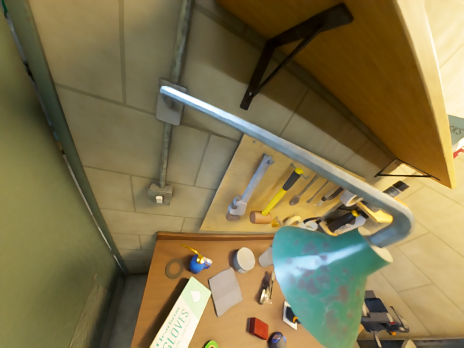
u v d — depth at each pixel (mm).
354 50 145
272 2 141
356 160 557
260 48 248
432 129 196
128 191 428
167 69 244
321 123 393
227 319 511
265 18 177
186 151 373
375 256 99
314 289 115
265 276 723
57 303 322
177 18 200
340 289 108
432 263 647
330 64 204
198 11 199
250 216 558
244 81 284
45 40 180
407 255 743
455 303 550
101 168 353
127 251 730
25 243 230
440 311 583
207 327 468
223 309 522
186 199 509
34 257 250
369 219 970
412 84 138
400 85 152
